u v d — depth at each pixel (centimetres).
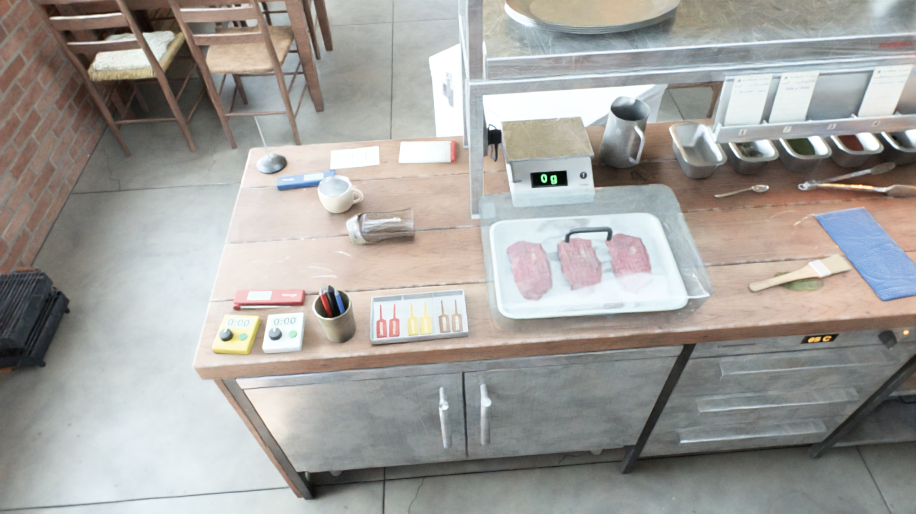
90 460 198.4
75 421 207.9
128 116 320.0
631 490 187.1
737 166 149.9
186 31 256.4
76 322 236.2
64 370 221.7
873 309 122.7
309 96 336.9
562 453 195.6
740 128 121.0
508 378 134.7
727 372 138.2
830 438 181.1
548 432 159.0
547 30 118.3
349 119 321.3
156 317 236.8
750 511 182.0
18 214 251.6
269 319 122.6
